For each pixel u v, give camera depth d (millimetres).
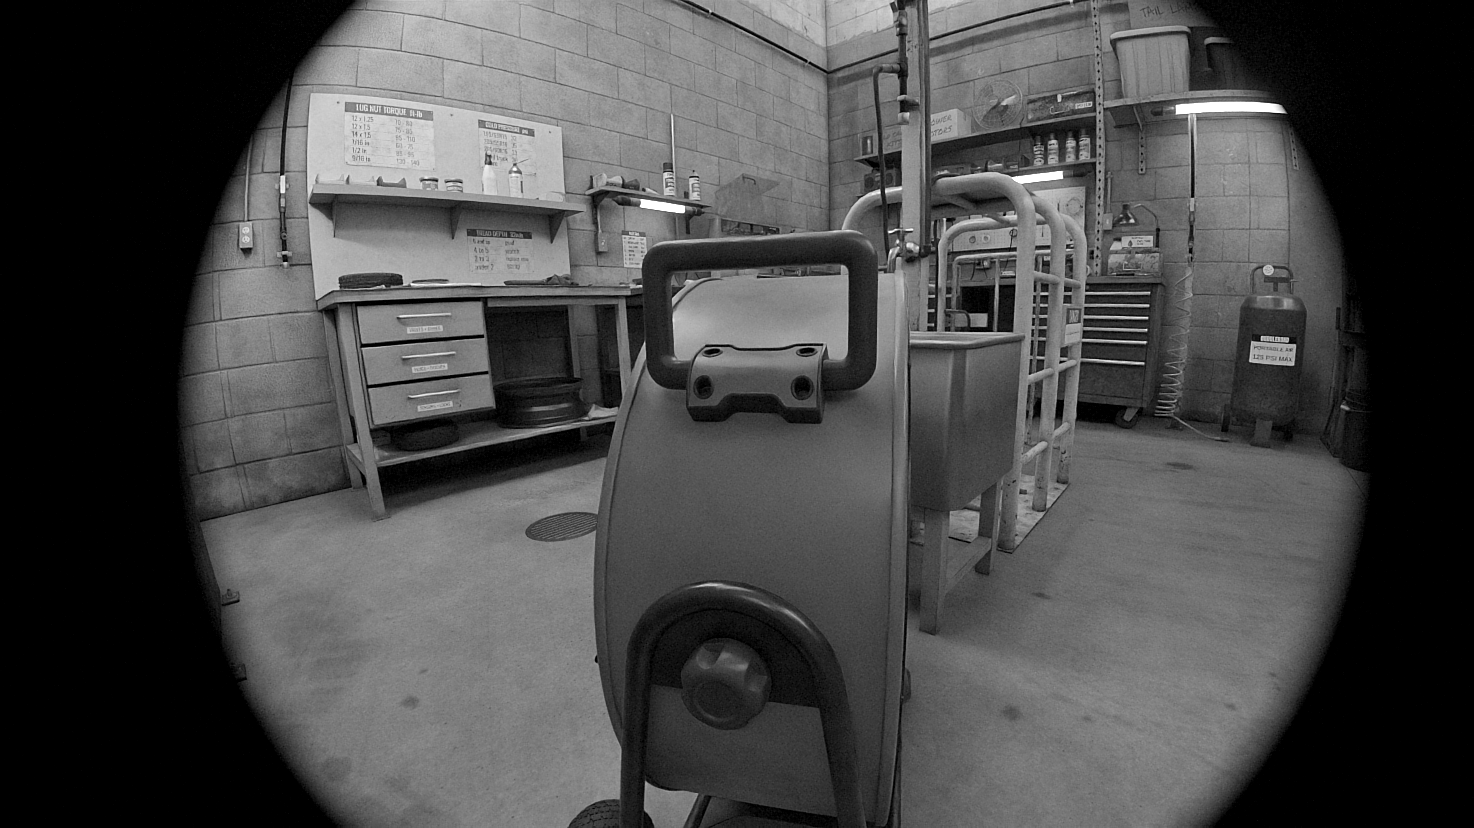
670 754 418
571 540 1649
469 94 2331
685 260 384
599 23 2768
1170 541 1487
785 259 369
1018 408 1402
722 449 392
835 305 467
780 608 328
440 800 692
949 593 1284
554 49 2608
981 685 949
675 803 718
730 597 331
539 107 2607
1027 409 3292
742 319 470
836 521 359
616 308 2516
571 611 1240
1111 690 900
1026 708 879
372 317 1718
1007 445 1233
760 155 3889
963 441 1010
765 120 3879
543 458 2640
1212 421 3022
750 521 372
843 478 366
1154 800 651
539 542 1635
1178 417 2888
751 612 328
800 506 367
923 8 1264
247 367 1823
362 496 2074
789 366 381
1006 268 3722
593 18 2735
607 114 2910
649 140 3153
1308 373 2600
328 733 790
